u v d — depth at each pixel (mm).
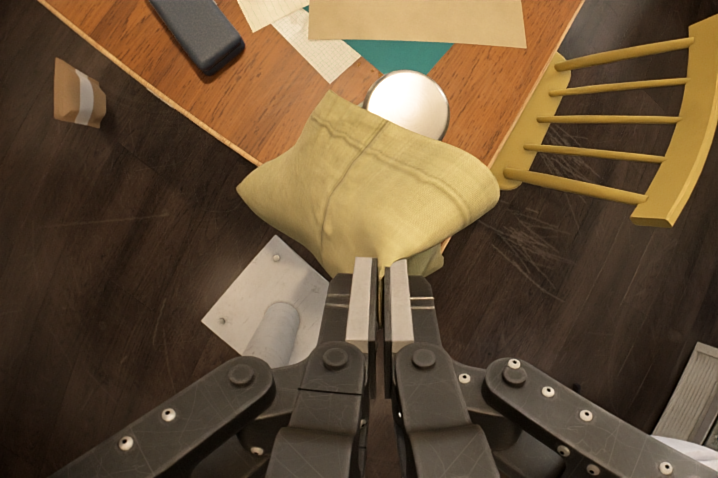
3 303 653
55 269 749
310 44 410
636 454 54
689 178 478
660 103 1619
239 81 380
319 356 68
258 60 388
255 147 385
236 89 378
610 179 1481
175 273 911
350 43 427
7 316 655
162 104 917
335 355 67
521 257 1319
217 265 963
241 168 1005
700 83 554
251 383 57
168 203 916
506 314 1288
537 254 1343
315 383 61
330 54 418
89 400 746
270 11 392
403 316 85
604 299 1448
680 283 1624
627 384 1489
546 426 60
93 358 774
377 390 1111
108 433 756
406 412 59
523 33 514
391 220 120
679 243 1627
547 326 1346
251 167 1017
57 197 767
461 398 64
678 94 1673
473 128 480
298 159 216
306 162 202
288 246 1041
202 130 964
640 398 1519
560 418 61
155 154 906
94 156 825
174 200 924
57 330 731
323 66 415
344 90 424
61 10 288
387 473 1096
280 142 395
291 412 59
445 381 67
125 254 852
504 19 504
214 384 54
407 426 56
